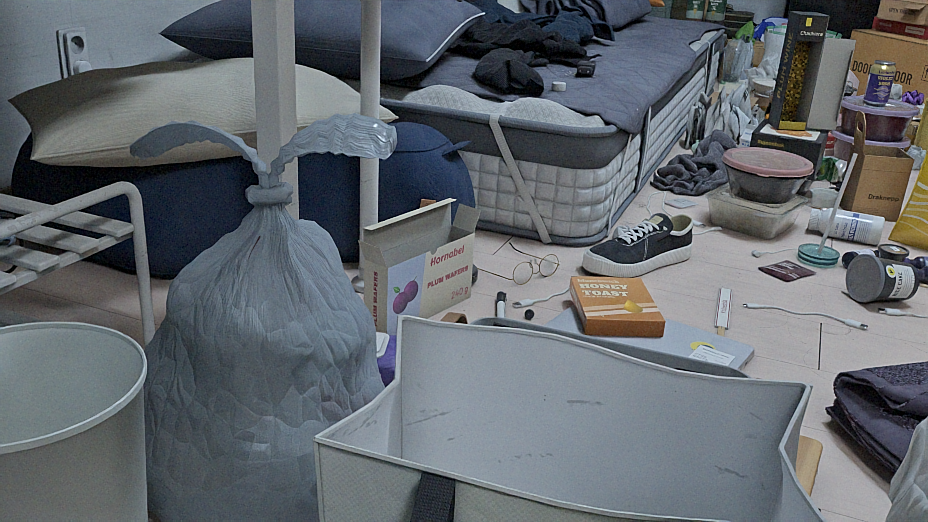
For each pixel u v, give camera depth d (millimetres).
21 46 1728
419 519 573
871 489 1067
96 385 845
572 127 1681
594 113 1761
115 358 823
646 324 1373
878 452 1090
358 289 1517
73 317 1375
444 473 582
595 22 2601
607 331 1376
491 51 2198
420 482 578
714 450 754
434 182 1562
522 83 1867
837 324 1501
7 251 1006
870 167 1995
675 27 3101
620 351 1076
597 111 1760
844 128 2465
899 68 2962
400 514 607
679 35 2869
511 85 1893
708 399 726
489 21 2527
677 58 2489
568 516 571
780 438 725
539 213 1769
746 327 1471
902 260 1668
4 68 1702
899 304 1595
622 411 764
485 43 2232
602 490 807
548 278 1620
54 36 1798
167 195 1436
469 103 1794
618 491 801
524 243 1781
